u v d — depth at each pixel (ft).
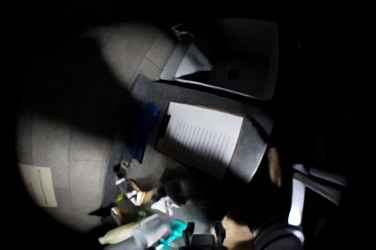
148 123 1.666
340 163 1.147
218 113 1.205
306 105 2.161
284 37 1.923
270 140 3.086
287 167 0.980
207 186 1.120
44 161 0.725
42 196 0.593
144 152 1.669
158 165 1.493
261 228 0.606
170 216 1.178
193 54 1.971
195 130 1.305
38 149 0.636
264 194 1.056
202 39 1.978
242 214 1.121
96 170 1.576
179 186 1.119
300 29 0.719
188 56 1.897
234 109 1.137
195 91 1.420
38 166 0.622
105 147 1.642
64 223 0.882
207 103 1.308
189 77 2.145
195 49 1.954
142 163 1.654
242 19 1.388
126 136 1.878
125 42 1.246
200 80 2.462
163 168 1.443
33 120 0.535
